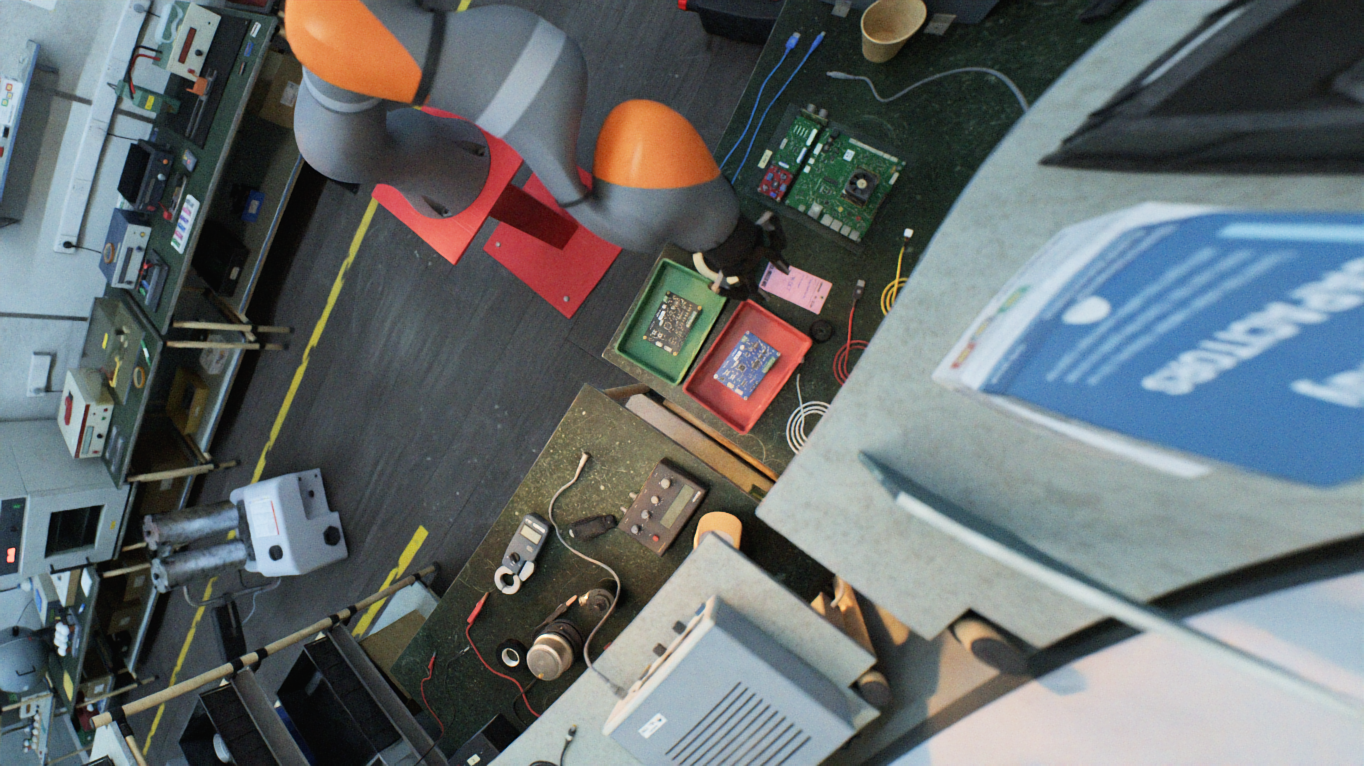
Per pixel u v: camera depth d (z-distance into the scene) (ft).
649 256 5.262
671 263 2.889
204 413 9.477
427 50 1.604
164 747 12.144
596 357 5.619
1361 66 0.994
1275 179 1.041
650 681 1.776
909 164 2.124
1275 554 1.032
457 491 6.722
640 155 1.700
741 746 1.525
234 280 8.307
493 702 3.620
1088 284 0.973
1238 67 1.057
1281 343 0.843
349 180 3.195
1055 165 1.170
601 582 3.098
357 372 7.922
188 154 6.608
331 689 4.817
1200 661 1.035
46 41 6.006
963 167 1.978
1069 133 1.175
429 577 6.948
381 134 3.029
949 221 1.328
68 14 6.000
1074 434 1.030
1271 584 1.053
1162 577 1.089
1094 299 0.937
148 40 6.893
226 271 8.084
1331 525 1.008
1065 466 1.162
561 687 3.289
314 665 5.543
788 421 2.529
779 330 2.569
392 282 7.535
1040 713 1.146
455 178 3.635
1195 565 1.070
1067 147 1.104
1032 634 1.189
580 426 3.335
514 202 4.599
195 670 10.928
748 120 2.671
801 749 1.402
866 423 1.487
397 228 7.503
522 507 3.577
